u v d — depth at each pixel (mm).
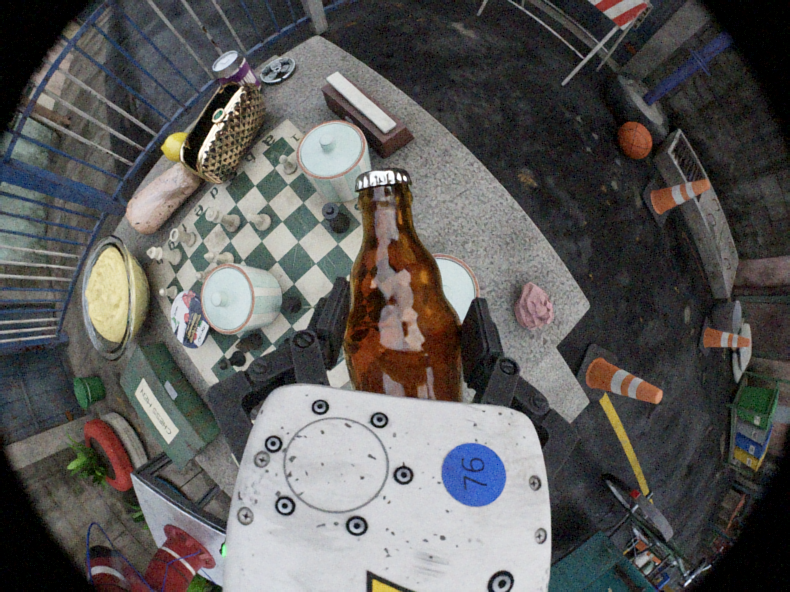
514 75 1141
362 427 73
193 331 344
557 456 82
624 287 1124
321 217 406
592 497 1105
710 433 1102
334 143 302
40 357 777
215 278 315
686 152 1016
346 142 316
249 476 55
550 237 1127
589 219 1129
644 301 1122
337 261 405
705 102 616
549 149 1134
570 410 689
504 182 1131
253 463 58
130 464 907
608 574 507
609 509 1101
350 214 406
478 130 1135
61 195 579
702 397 1109
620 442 1110
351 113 354
